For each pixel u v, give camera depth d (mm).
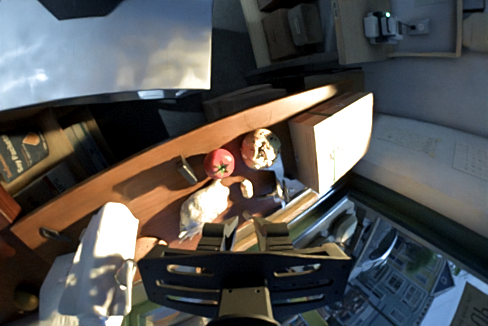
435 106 572
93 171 699
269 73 1294
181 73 264
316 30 746
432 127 586
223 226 130
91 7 138
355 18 423
